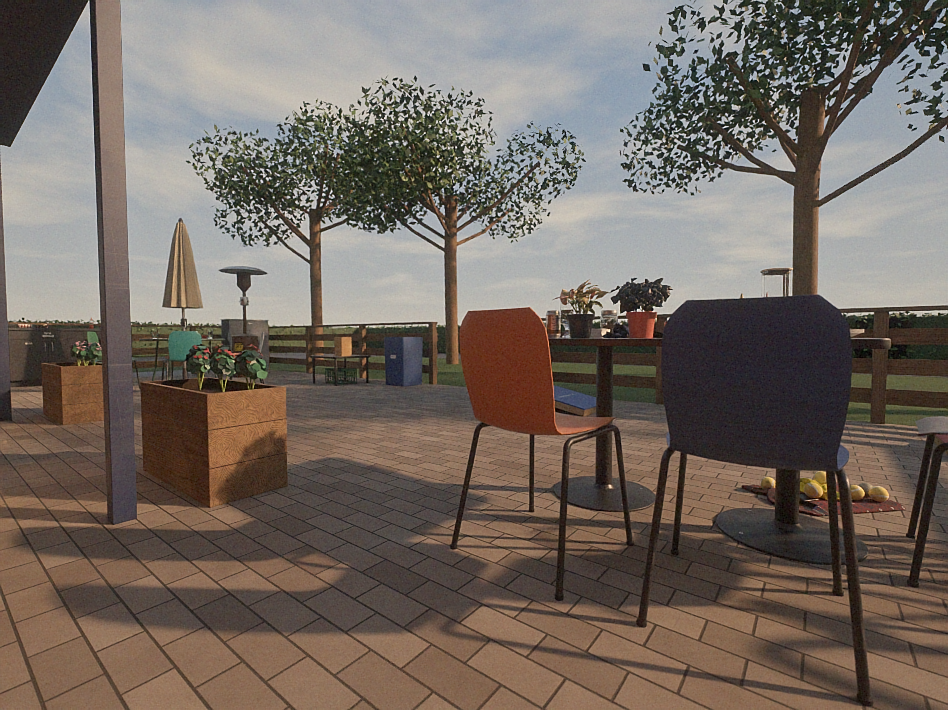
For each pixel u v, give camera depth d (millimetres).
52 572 1402
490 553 1523
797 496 1635
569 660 1018
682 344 1056
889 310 3703
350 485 2226
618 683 950
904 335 3735
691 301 1033
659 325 4864
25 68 2875
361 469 2496
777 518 1668
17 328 6642
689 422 1090
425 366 7215
